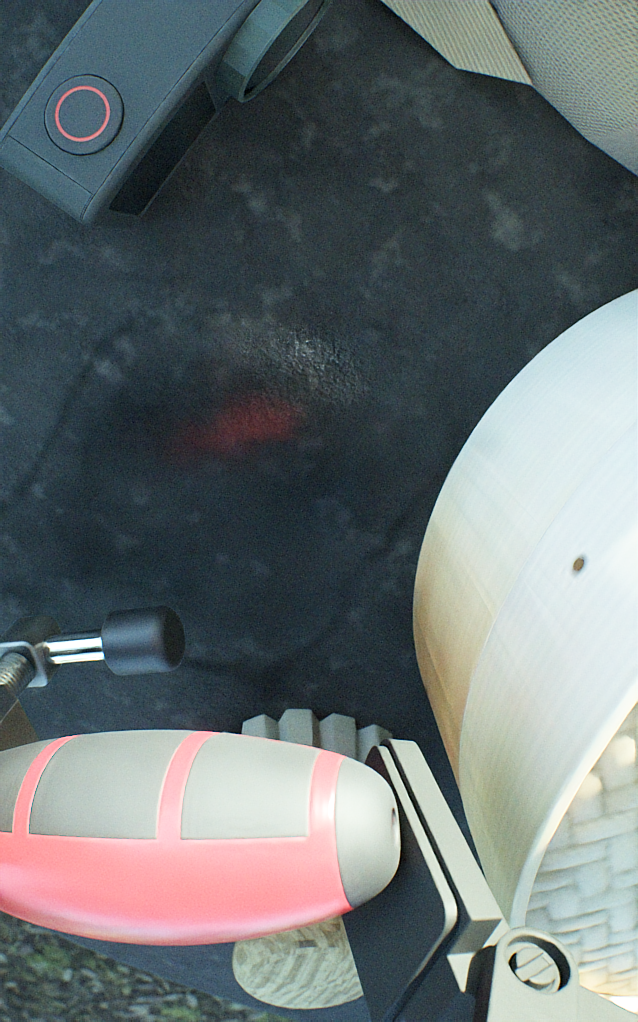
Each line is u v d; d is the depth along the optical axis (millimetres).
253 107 144
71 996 1140
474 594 148
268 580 195
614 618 97
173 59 102
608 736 91
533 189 155
